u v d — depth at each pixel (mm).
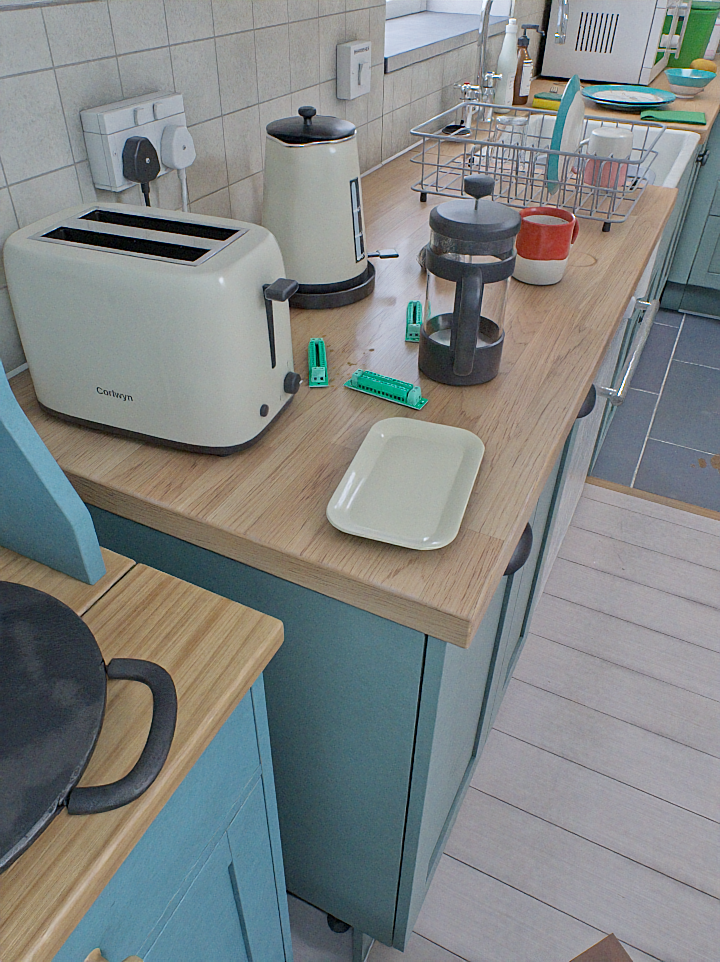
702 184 2781
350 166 939
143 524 703
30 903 427
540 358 903
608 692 1586
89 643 540
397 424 759
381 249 1191
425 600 581
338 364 884
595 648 1681
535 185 1424
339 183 936
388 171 1556
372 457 720
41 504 588
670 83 2238
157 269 627
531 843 1324
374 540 635
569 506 1669
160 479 699
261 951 886
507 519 660
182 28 941
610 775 1432
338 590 621
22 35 743
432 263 780
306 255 971
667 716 1540
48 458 573
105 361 692
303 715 793
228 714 553
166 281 623
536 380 860
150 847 536
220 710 538
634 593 1820
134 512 698
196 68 985
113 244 699
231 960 814
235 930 797
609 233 1268
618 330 1487
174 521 676
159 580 635
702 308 3092
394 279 1093
